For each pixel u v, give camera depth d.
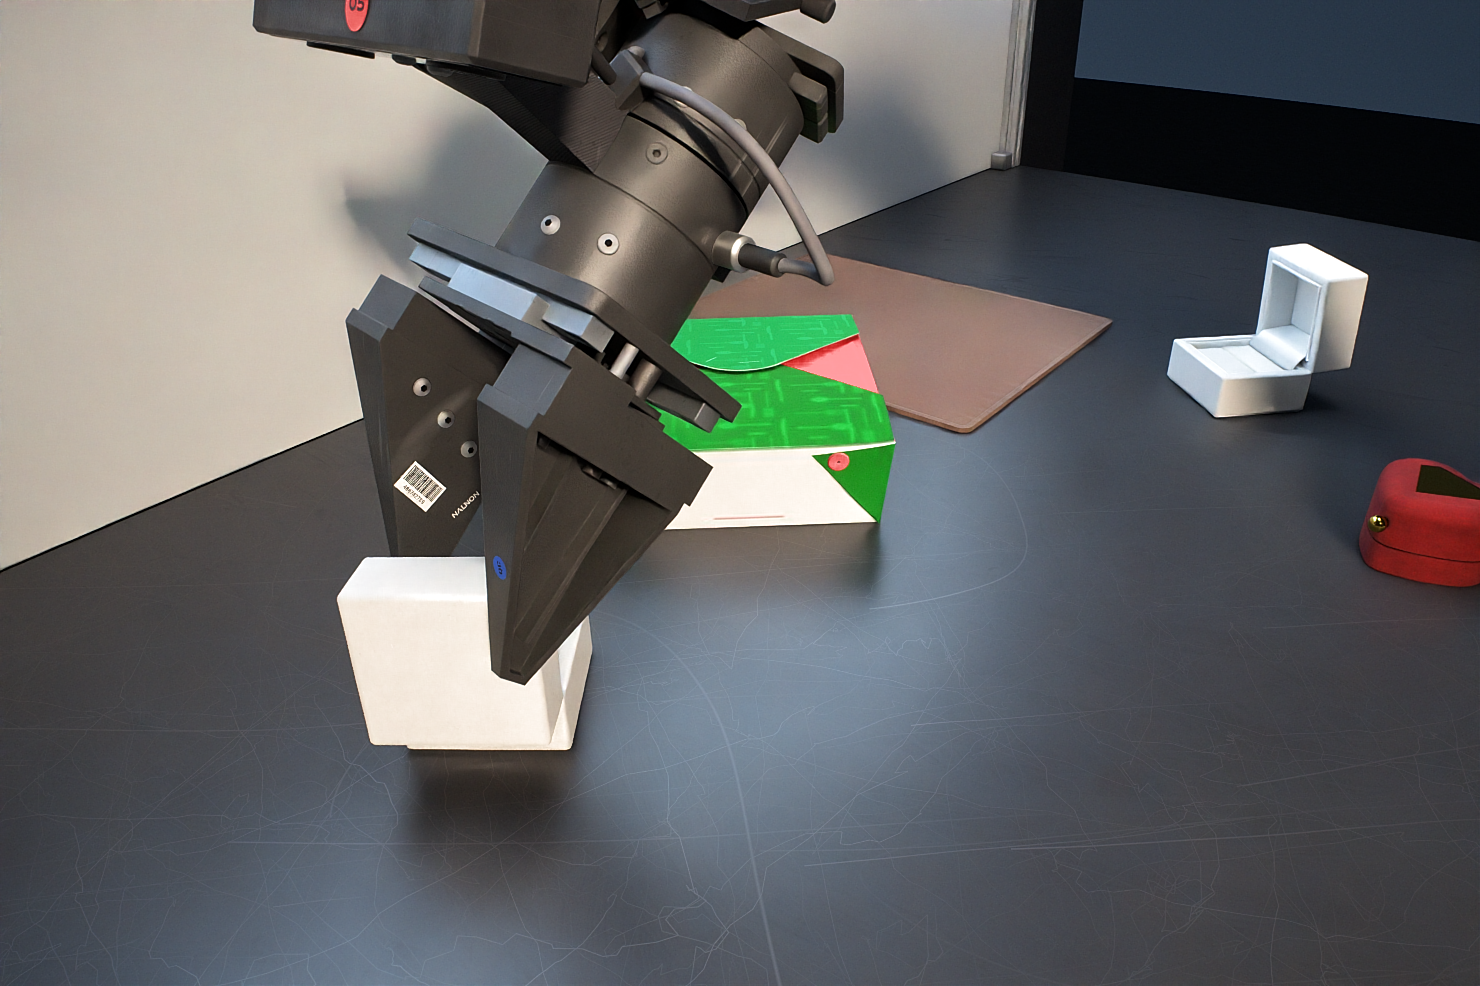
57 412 0.472
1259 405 0.586
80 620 0.438
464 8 0.195
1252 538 0.477
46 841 0.330
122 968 0.288
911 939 0.296
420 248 0.316
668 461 0.288
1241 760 0.354
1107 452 0.554
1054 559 0.466
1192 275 0.813
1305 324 0.606
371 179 0.564
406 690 0.321
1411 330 0.705
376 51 0.228
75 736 0.374
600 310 0.255
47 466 0.476
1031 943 0.293
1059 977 0.283
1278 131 5.369
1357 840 0.321
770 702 0.387
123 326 0.484
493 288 0.277
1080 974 0.284
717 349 0.546
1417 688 0.382
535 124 0.270
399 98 0.561
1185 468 0.537
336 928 0.301
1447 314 0.732
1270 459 0.544
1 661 0.413
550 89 0.264
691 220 0.291
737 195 0.303
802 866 0.320
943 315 0.732
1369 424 0.578
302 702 0.391
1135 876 0.312
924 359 0.662
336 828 0.336
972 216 0.971
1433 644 0.405
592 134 0.279
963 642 0.415
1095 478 0.530
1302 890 0.305
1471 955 0.282
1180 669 0.397
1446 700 0.376
